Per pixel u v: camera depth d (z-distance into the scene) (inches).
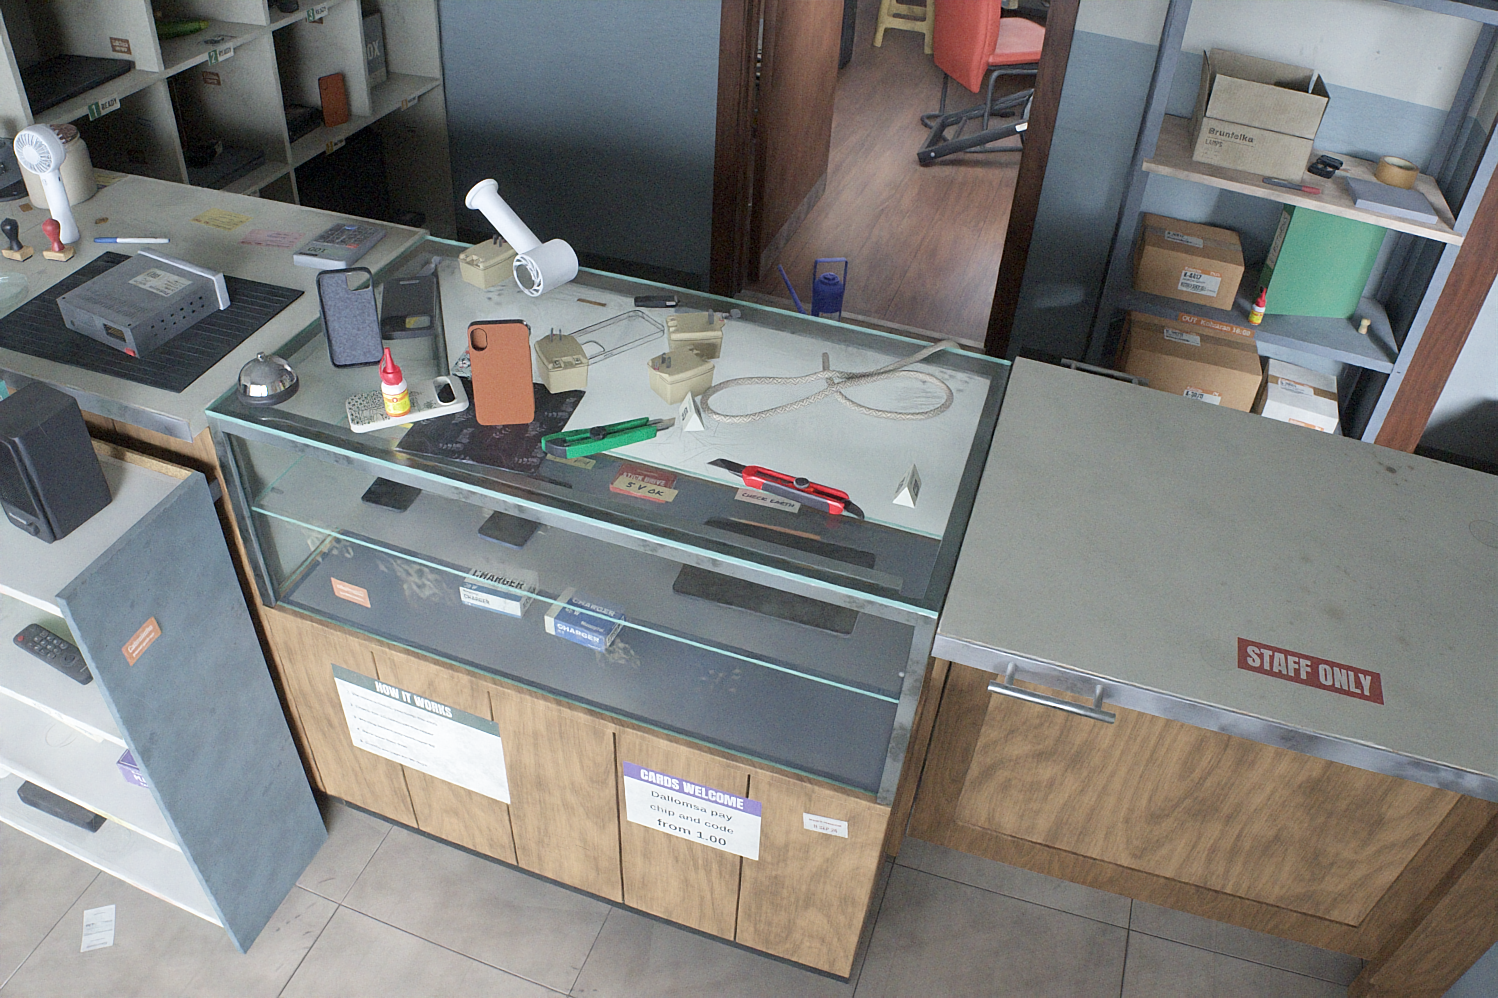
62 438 51.21
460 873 76.93
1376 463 59.26
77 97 86.17
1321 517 55.05
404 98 128.56
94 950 69.08
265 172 110.25
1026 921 76.88
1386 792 60.67
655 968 72.47
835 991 71.99
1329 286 108.20
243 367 56.41
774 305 142.84
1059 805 69.88
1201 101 101.57
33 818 72.22
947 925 76.38
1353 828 63.15
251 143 111.94
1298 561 52.19
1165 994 72.64
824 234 160.07
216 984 68.34
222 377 58.35
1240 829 66.15
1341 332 108.26
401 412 55.28
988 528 52.65
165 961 69.13
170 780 59.27
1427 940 64.45
